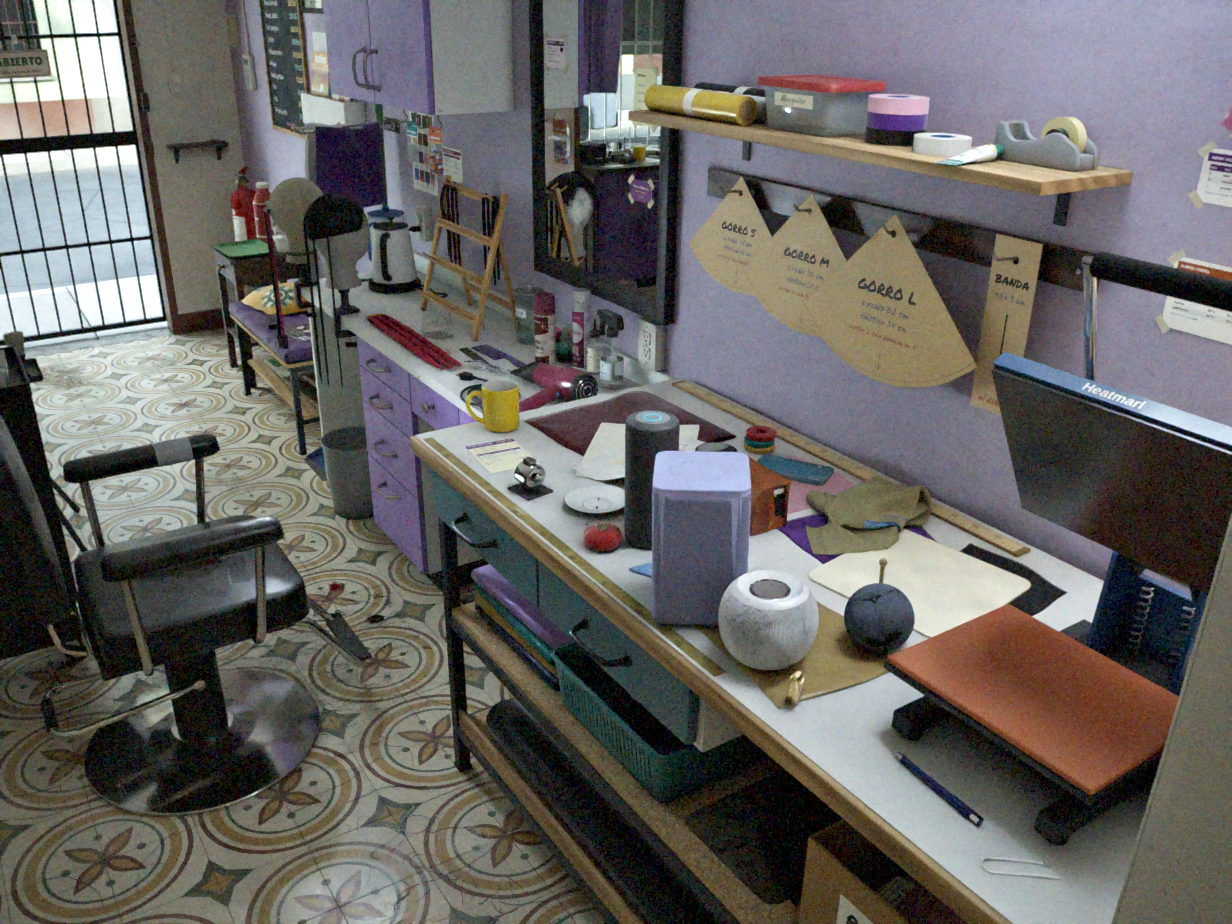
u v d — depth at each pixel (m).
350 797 2.488
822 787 1.276
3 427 2.168
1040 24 1.604
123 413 4.725
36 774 2.538
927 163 1.578
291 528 3.731
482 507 1.982
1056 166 1.524
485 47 2.928
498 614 2.265
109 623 2.261
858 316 1.975
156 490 4.002
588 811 2.101
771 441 2.161
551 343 2.860
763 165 2.208
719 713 1.438
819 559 1.766
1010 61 1.663
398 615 3.222
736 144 2.266
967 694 1.249
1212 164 1.432
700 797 1.829
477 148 3.299
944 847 1.168
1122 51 1.504
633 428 1.707
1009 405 1.248
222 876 2.256
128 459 2.561
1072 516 1.294
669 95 2.111
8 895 2.191
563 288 3.035
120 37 5.305
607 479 2.023
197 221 5.659
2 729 2.691
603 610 1.659
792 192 2.127
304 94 4.326
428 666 2.979
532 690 2.106
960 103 1.761
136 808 2.422
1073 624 1.515
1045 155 1.535
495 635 2.284
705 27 2.265
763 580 1.486
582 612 1.757
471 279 3.124
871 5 1.873
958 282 1.849
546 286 3.118
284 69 4.724
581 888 2.091
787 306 2.164
